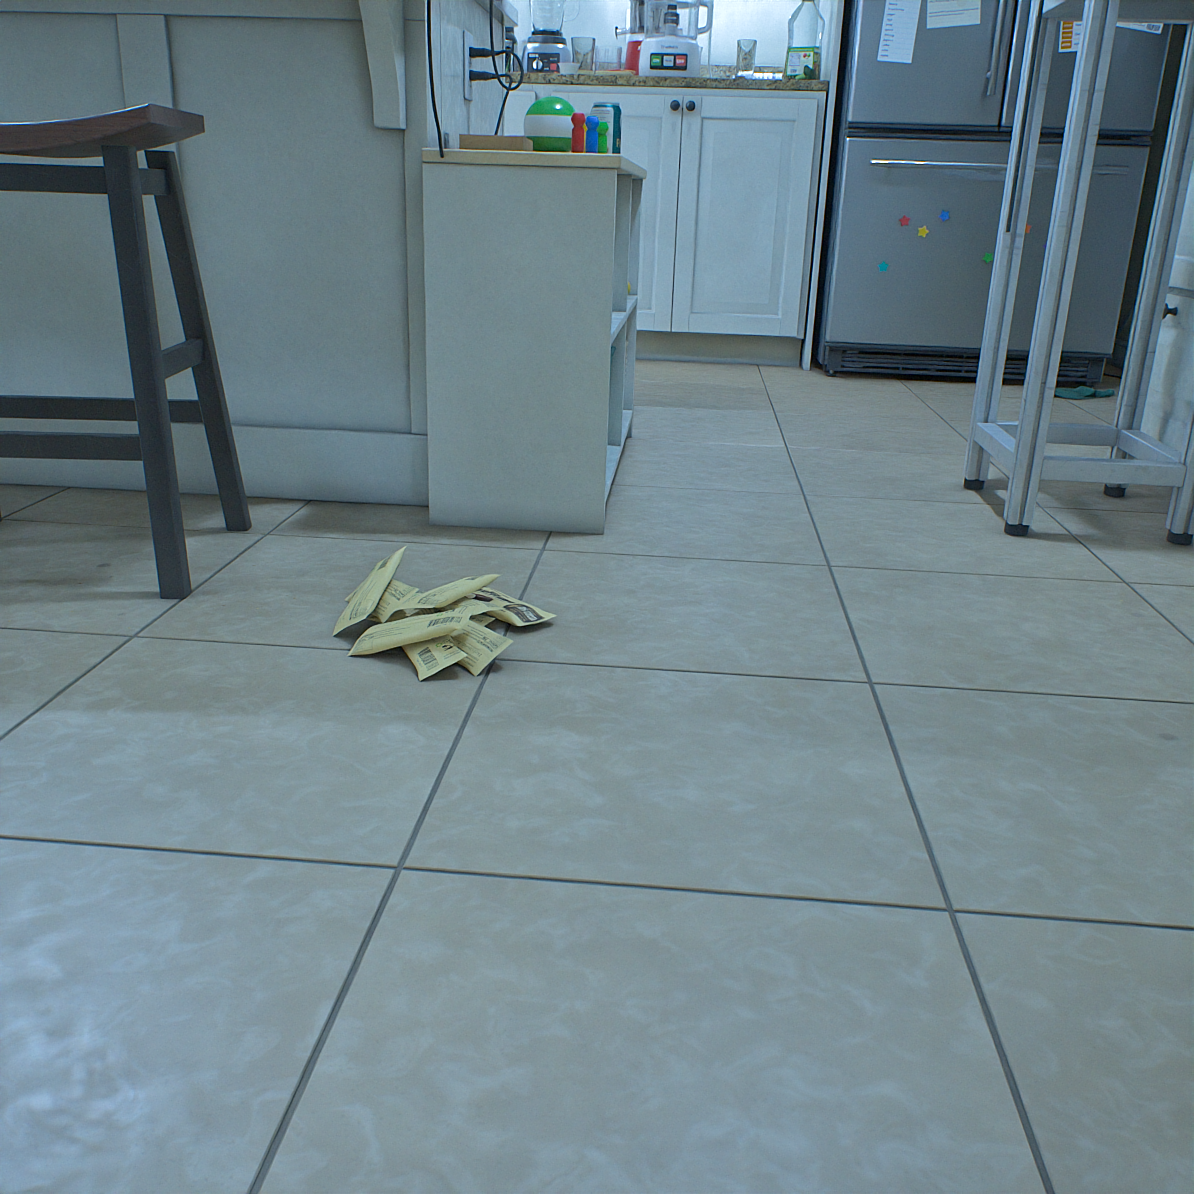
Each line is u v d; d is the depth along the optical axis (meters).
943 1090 0.722
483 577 1.484
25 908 0.871
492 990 0.799
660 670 1.357
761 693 1.298
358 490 2.020
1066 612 1.595
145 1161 0.650
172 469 1.512
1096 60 1.713
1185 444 1.910
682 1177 0.651
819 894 0.923
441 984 0.803
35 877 0.910
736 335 3.847
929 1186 0.650
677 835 1.002
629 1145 0.672
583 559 1.757
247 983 0.797
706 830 1.011
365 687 1.279
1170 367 2.203
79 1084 0.703
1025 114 1.895
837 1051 0.752
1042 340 1.849
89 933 0.845
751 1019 0.779
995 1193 0.647
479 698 1.260
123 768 1.084
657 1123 0.688
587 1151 0.666
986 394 2.211
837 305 3.589
